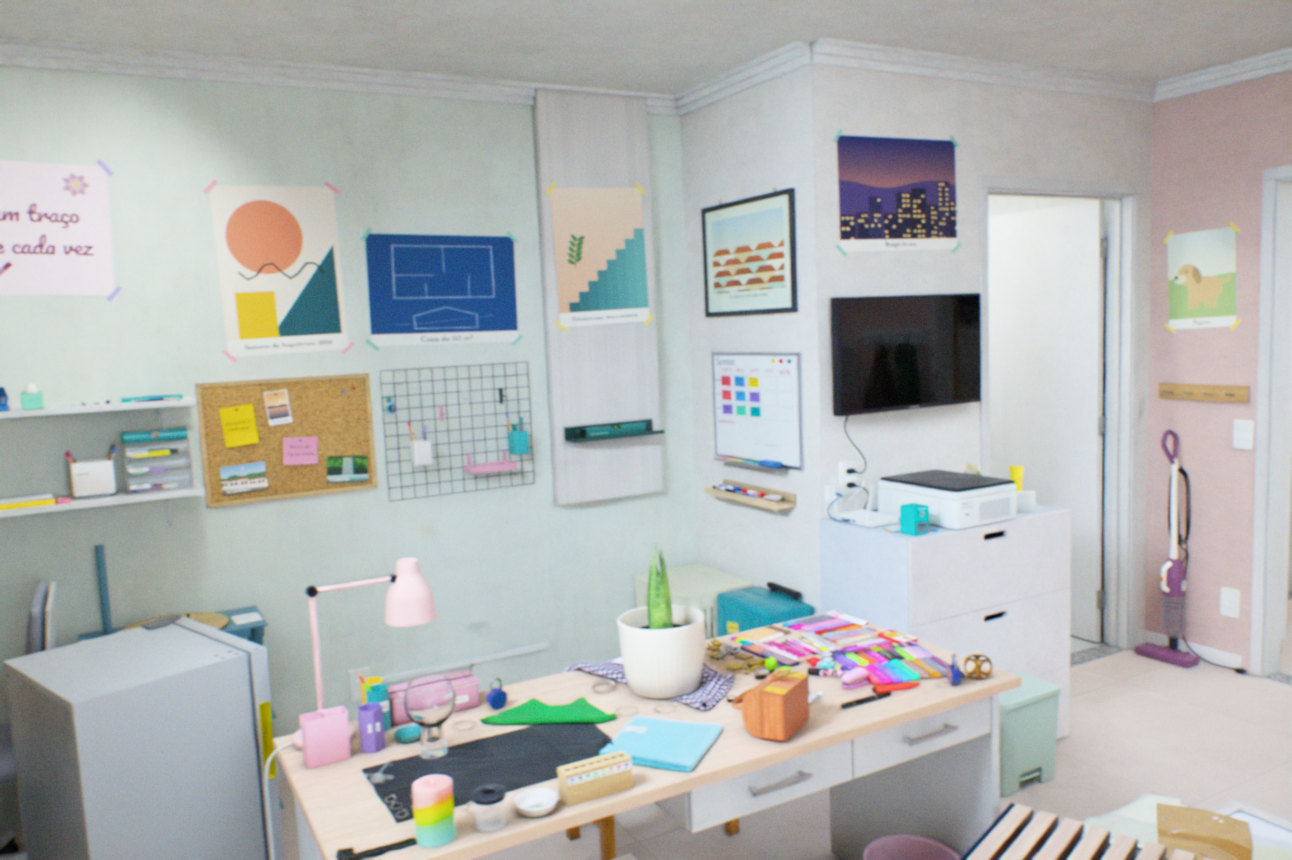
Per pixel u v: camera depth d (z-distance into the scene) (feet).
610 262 13.353
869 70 11.792
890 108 11.997
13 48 9.961
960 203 12.690
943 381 12.445
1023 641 11.588
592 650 13.905
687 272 14.155
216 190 11.091
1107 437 15.078
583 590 13.762
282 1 9.206
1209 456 14.161
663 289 14.022
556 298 13.012
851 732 6.818
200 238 11.050
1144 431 14.923
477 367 12.755
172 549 11.153
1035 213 15.731
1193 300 14.151
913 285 12.401
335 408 11.889
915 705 7.173
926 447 12.725
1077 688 13.685
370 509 12.217
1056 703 10.957
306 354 11.703
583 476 13.407
